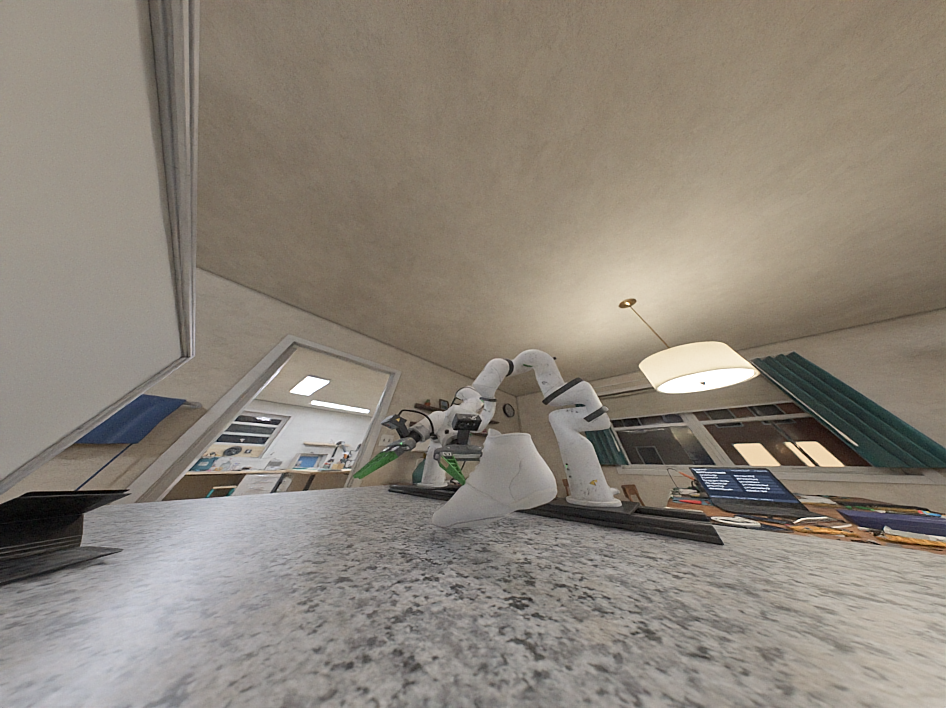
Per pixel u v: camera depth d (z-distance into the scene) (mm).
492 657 133
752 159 844
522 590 202
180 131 244
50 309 292
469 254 1239
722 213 1026
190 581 213
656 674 123
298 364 2668
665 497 1993
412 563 255
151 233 327
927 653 138
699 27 590
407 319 1809
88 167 219
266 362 1359
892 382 1590
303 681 117
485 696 110
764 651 138
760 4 560
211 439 1115
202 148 827
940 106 716
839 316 1729
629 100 709
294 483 2583
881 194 950
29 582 209
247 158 853
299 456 4113
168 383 1039
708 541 329
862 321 1787
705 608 179
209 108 732
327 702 107
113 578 217
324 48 624
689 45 615
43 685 114
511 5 563
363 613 170
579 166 868
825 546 319
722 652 137
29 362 325
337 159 854
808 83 675
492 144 810
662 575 232
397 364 2168
